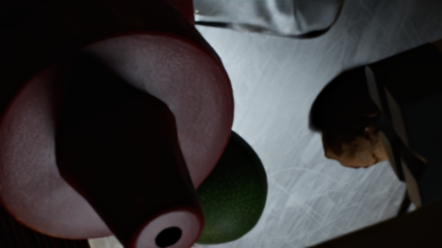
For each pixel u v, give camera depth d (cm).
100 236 13.0
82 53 10.4
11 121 10.5
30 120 10.7
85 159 10.8
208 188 29.2
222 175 29.5
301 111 37.3
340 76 37.1
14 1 11.7
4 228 22.2
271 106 36.1
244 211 30.4
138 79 11.2
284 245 44.3
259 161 31.7
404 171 9.2
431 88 8.2
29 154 11.1
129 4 11.1
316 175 41.4
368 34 36.1
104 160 10.6
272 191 40.4
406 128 8.3
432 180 8.6
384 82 9.1
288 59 34.6
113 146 10.7
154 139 10.8
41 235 22.7
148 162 10.4
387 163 44.1
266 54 33.7
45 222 12.1
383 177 44.9
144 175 10.3
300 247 45.3
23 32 10.8
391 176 45.2
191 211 10.2
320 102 37.6
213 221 29.8
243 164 30.3
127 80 11.1
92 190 10.7
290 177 40.3
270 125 36.9
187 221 10.3
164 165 10.5
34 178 11.4
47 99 10.6
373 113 36.4
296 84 35.9
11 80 10.4
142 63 11.0
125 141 10.7
